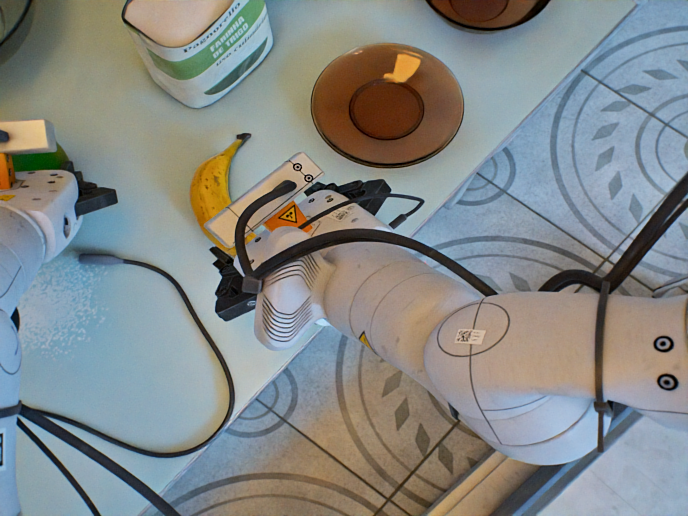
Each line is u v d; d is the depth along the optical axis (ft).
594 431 1.427
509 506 4.182
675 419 1.260
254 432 4.883
